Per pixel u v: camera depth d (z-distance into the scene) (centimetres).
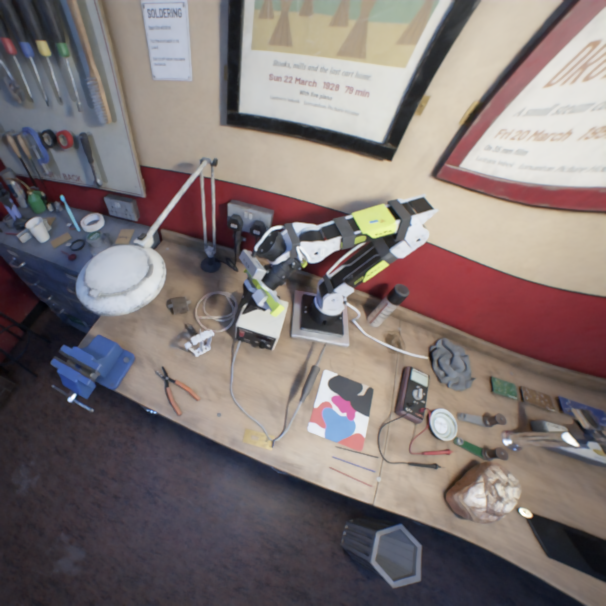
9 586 104.1
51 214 112.8
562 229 44.3
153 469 138.2
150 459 141.1
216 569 111.7
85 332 176.7
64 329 186.7
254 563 112.9
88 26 48.1
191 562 113.5
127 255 48.9
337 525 120.7
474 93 36.1
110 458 140.9
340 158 54.9
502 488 47.7
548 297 54.7
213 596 104.8
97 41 49.8
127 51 51.7
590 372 66.1
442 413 65.5
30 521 120.1
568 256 47.1
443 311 74.5
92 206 108.9
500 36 32.2
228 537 120.0
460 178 44.2
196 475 136.7
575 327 57.6
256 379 74.3
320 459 62.5
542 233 45.9
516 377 71.3
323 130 49.9
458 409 67.0
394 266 71.3
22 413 153.1
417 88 37.1
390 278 75.3
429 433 64.1
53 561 110.4
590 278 48.8
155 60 51.3
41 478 133.0
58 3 47.3
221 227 89.6
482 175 42.0
